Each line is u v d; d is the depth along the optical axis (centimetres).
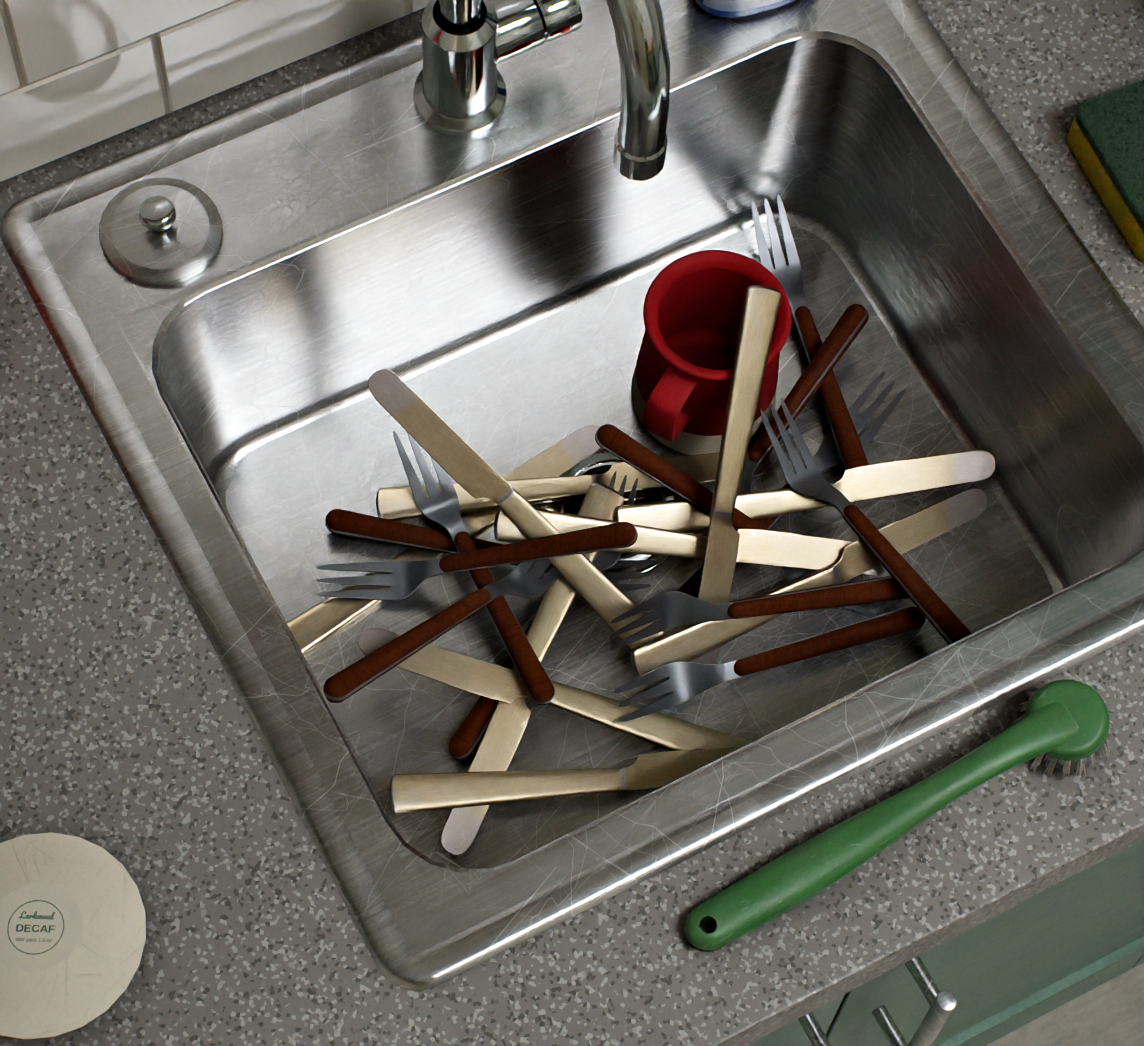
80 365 150.5
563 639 163.6
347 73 158.9
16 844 138.4
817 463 167.6
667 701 160.7
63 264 153.2
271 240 154.4
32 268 152.9
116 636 144.4
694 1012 137.2
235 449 167.6
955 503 165.2
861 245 173.1
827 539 164.0
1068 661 145.4
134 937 136.6
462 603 157.9
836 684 163.1
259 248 154.1
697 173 168.7
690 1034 136.8
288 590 164.3
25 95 149.4
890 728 143.4
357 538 165.9
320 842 139.8
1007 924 177.6
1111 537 158.2
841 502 163.8
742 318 158.4
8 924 135.7
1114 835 141.9
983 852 141.2
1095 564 160.9
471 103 155.8
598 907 139.3
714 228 175.1
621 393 170.6
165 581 145.8
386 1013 136.7
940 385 170.8
